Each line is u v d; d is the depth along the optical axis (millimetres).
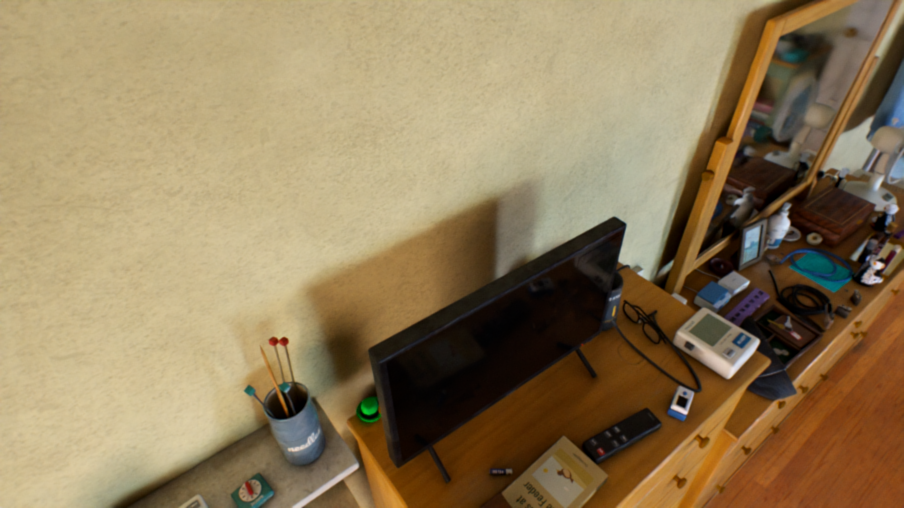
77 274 664
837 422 2409
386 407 854
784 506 2136
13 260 613
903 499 2148
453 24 820
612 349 1240
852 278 1951
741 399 1583
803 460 2278
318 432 940
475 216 1099
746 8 1346
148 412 841
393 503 1150
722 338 1194
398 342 803
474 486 1004
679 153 1536
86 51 555
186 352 826
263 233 801
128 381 789
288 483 937
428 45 811
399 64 796
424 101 862
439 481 1013
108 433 815
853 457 2284
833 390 2535
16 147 560
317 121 761
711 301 1822
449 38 829
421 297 1127
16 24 511
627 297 1366
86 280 675
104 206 643
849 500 2149
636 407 1123
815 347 1722
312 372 1034
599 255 1006
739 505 2143
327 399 1107
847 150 2693
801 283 1943
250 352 908
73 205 621
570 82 1066
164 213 692
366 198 891
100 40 557
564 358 1224
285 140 745
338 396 1125
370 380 1167
